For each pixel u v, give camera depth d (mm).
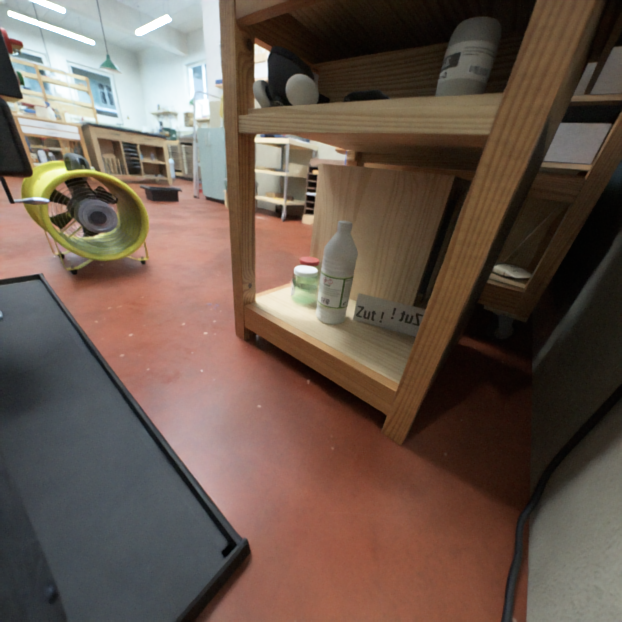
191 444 488
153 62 7290
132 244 1171
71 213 1079
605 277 611
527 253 1149
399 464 499
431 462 510
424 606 330
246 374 671
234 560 334
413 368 456
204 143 3360
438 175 596
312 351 617
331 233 831
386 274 758
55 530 351
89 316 822
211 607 309
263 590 327
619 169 947
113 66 4245
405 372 470
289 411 582
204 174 3576
